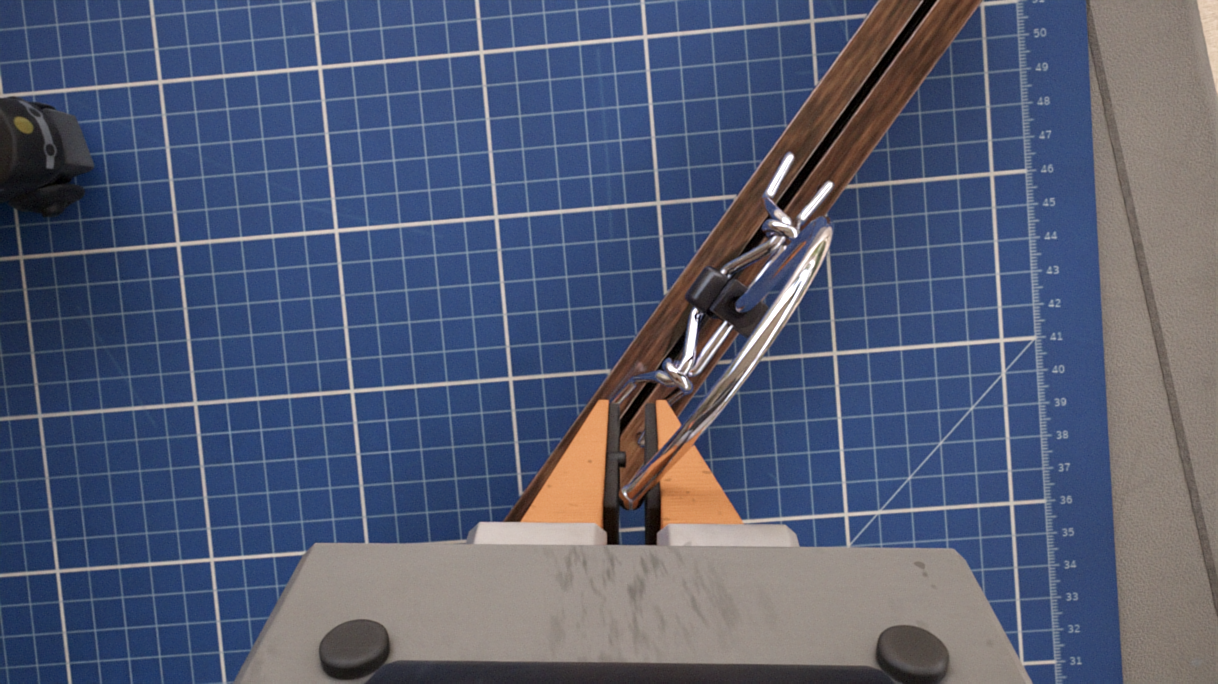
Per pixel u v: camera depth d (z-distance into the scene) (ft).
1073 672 0.896
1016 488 0.888
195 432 0.918
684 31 0.876
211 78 0.897
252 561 0.923
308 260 0.904
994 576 0.894
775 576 0.293
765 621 0.274
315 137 0.896
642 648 0.263
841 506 0.896
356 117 0.894
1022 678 0.252
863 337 0.886
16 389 0.923
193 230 0.907
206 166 0.902
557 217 0.891
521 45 0.883
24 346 0.920
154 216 0.907
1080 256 0.873
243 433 0.916
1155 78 0.871
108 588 0.931
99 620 0.933
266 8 0.891
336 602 0.283
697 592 0.286
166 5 0.895
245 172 0.901
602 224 0.890
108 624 0.933
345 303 0.904
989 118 0.869
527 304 0.897
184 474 0.921
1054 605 0.893
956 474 0.890
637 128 0.883
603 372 0.898
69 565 0.931
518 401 0.903
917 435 0.889
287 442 0.915
